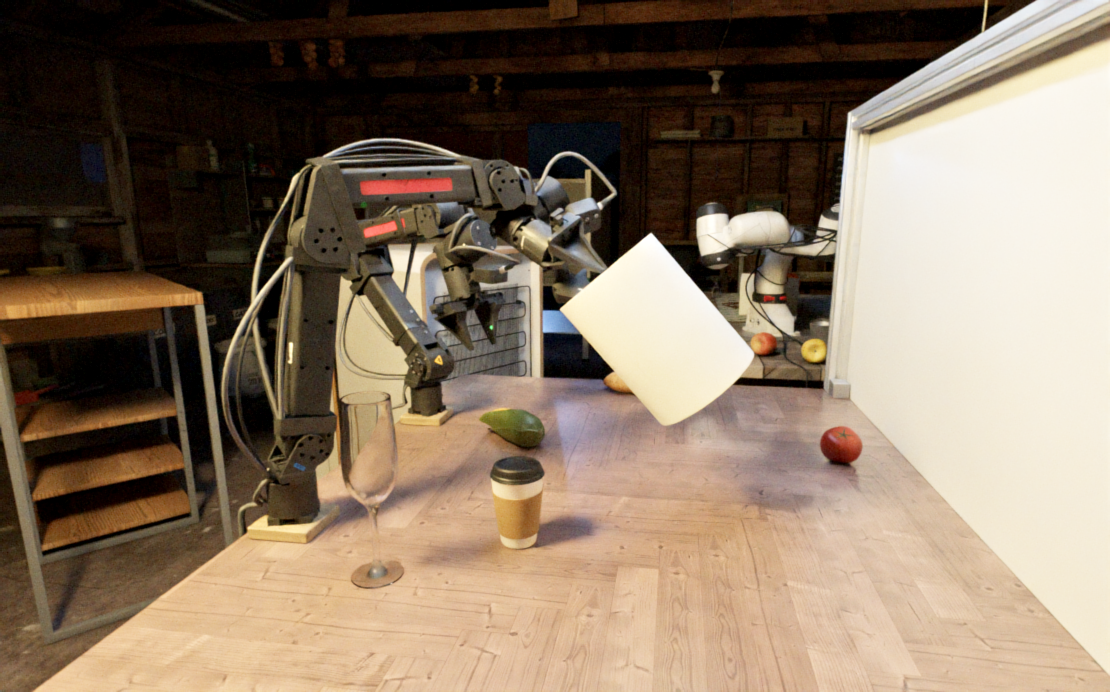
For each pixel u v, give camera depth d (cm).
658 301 75.9
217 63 524.5
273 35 404.6
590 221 94.6
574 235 87.1
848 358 145.7
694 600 68.5
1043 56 71.4
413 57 503.5
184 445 245.8
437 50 483.4
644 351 76.8
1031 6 66.7
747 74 595.5
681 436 119.1
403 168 81.9
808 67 579.3
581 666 58.5
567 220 85.2
